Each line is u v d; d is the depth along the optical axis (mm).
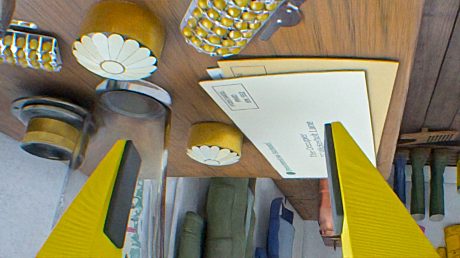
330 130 107
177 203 814
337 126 108
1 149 355
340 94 257
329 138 106
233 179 907
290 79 240
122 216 98
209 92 258
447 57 1423
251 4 161
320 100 268
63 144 264
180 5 174
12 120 304
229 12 164
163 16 182
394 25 188
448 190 2577
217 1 159
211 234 828
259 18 174
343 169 98
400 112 290
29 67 218
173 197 814
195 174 478
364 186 94
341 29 195
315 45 211
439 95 1730
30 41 181
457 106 1817
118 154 102
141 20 172
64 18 174
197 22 177
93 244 84
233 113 292
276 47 214
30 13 164
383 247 84
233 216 914
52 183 449
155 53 185
